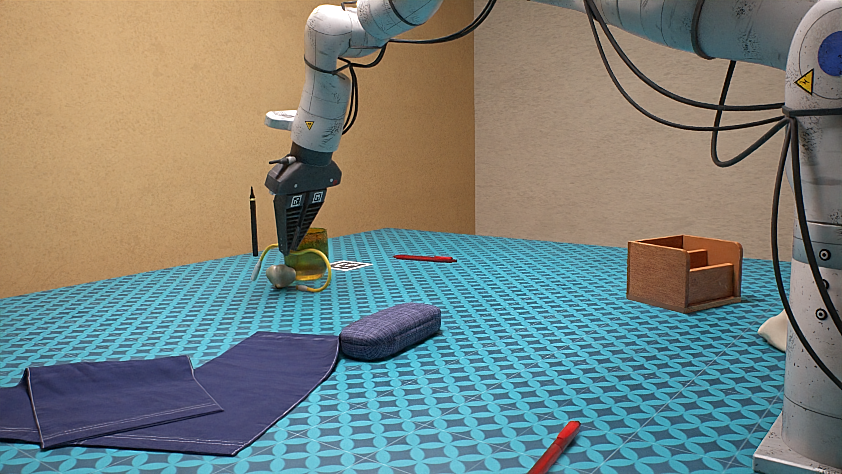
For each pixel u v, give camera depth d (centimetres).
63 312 105.5
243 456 57.0
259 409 66.0
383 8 91.3
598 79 224.9
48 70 130.2
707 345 83.3
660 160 217.0
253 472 54.3
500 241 163.9
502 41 242.4
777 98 196.4
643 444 57.7
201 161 159.0
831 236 48.7
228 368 77.8
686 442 57.9
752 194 203.3
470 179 253.4
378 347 79.4
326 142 105.6
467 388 71.0
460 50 242.1
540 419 63.1
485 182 253.6
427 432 60.8
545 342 85.7
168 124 151.5
